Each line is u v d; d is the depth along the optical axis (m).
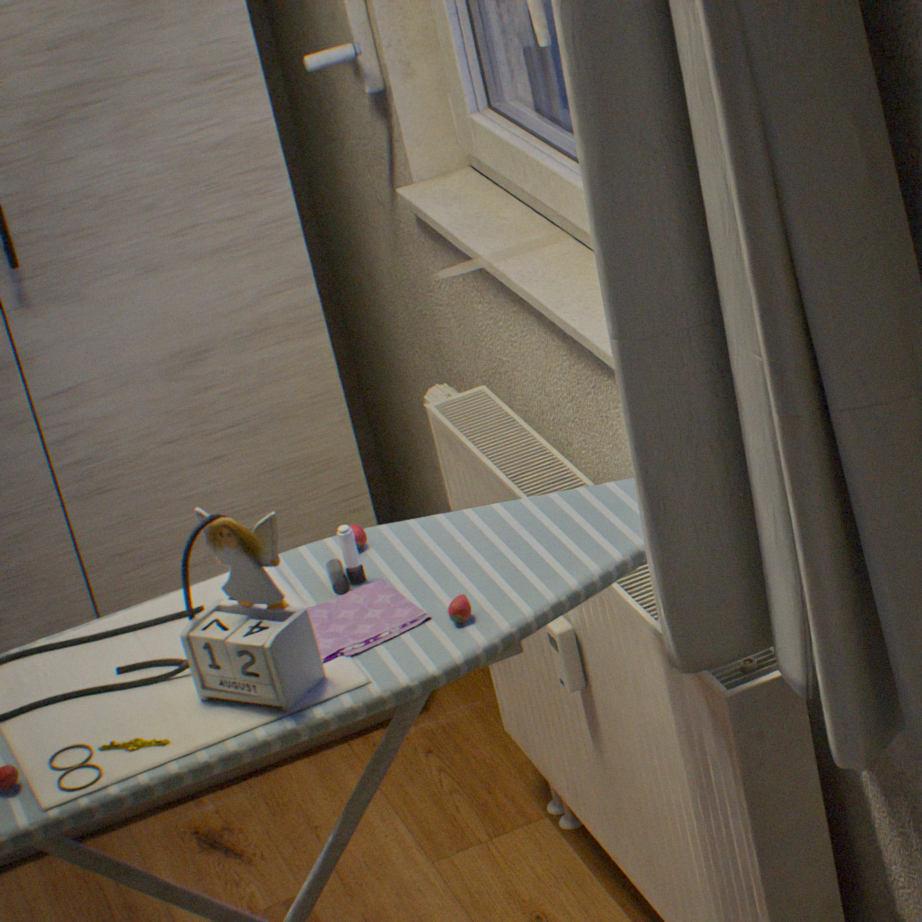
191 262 3.657
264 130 3.638
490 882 3.656
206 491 3.790
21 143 3.485
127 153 3.559
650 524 2.423
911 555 2.203
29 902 3.795
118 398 3.677
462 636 2.508
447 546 2.692
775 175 2.051
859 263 2.084
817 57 2.008
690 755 2.895
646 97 2.221
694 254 2.299
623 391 2.364
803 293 2.096
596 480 3.323
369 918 3.621
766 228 2.069
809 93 2.018
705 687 2.748
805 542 2.196
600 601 3.033
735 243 2.197
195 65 3.559
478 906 3.607
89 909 3.753
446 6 3.490
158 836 3.910
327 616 2.580
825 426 2.168
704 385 2.359
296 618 2.425
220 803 3.970
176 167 3.598
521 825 3.779
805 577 2.214
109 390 3.667
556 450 3.318
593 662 3.169
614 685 3.115
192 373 3.716
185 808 3.973
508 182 3.557
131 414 3.695
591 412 3.239
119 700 2.499
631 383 2.356
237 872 3.783
